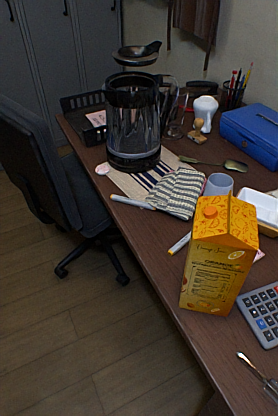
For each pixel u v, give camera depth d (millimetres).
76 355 1151
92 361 1136
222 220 397
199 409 1025
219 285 453
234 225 391
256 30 979
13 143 808
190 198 688
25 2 1543
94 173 810
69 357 1146
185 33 1323
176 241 642
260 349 480
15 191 1845
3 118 743
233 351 478
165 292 554
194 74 1363
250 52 1032
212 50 1202
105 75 2008
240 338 493
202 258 415
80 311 1283
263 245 635
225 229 383
